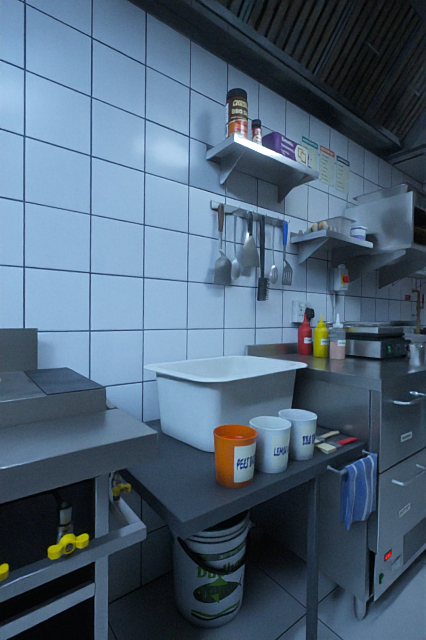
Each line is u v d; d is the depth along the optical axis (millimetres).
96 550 540
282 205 1736
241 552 1165
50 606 599
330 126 1975
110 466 548
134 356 1248
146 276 1271
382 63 1769
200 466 900
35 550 615
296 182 1611
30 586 482
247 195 1583
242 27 1352
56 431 597
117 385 1212
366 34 1621
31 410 649
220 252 1442
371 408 1103
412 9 1644
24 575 480
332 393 1208
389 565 1177
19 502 597
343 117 1991
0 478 453
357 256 2035
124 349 1223
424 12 1678
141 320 1262
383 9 1577
